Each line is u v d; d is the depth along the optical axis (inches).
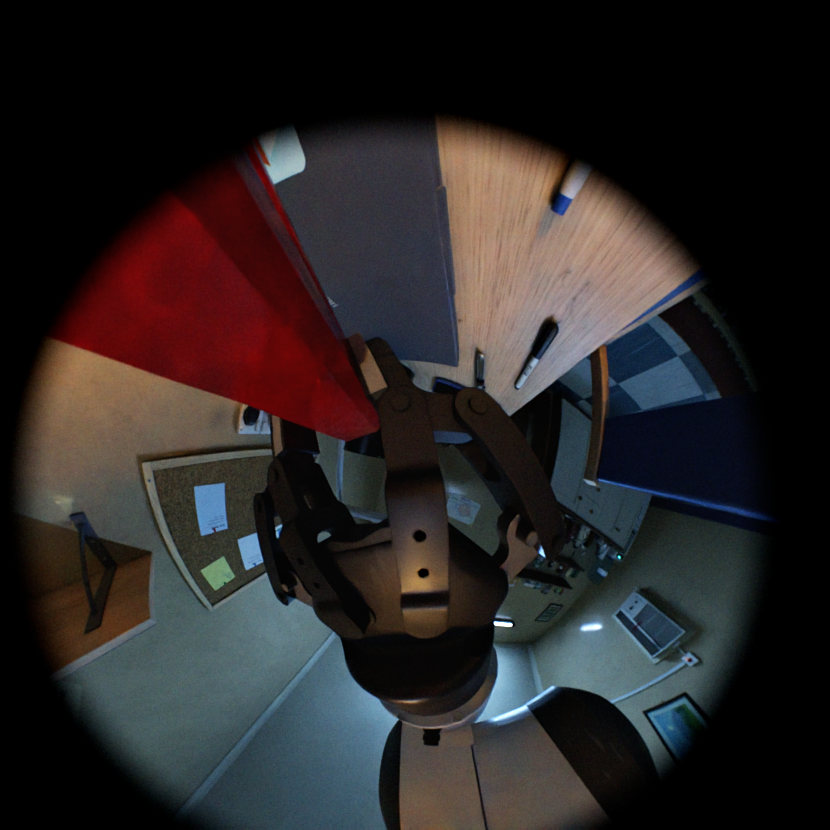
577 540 30.85
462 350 5.16
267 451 14.24
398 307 2.59
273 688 14.08
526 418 34.56
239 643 9.85
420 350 5.57
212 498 8.31
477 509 50.73
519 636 52.34
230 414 7.73
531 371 3.76
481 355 4.62
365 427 3.14
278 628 21.25
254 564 15.53
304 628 32.66
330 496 2.51
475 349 4.61
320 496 2.51
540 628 46.07
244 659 9.48
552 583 36.49
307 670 32.43
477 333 3.38
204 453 6.41
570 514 23.87
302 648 32.05
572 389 13.70
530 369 3.48
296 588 2.43
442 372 8.58
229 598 10.11
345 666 42.04
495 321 2.21
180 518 4.57
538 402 26.08
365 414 2.45
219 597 8.57
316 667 36.10
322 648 46.85
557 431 22.48
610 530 15.73
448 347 4.60
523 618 50.15
